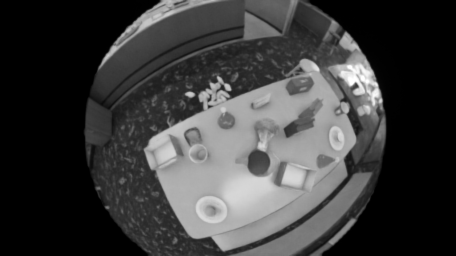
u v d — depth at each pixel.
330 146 0.688
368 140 0.972
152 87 1.685
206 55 1.820
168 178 0.651
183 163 0.675
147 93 1.660
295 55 1.842
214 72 1.712
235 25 1.546
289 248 0.475
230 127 0.720
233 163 0.676
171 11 0.895
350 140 0.694
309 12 1.665
